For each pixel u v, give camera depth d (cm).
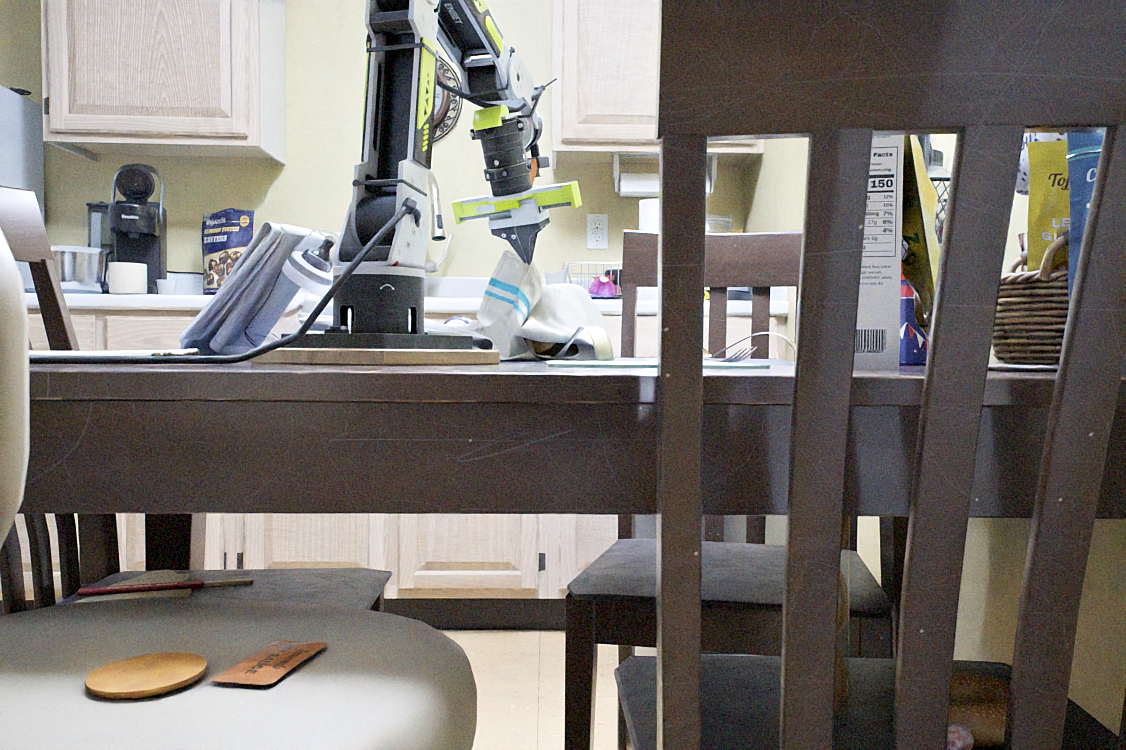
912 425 70.7
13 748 51.0
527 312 132.3
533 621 275.9
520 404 70.1
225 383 67.6
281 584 133.2
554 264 327.6
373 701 58.5
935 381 57.2
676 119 54.4
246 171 324.8
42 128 318.3
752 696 91.4
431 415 70.0
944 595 61.3
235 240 301.8
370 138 106.3
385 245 104.1
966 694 86.4
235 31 291.5
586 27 294.1
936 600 61.4
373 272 99.0
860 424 70.6
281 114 319.0
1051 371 87.6
